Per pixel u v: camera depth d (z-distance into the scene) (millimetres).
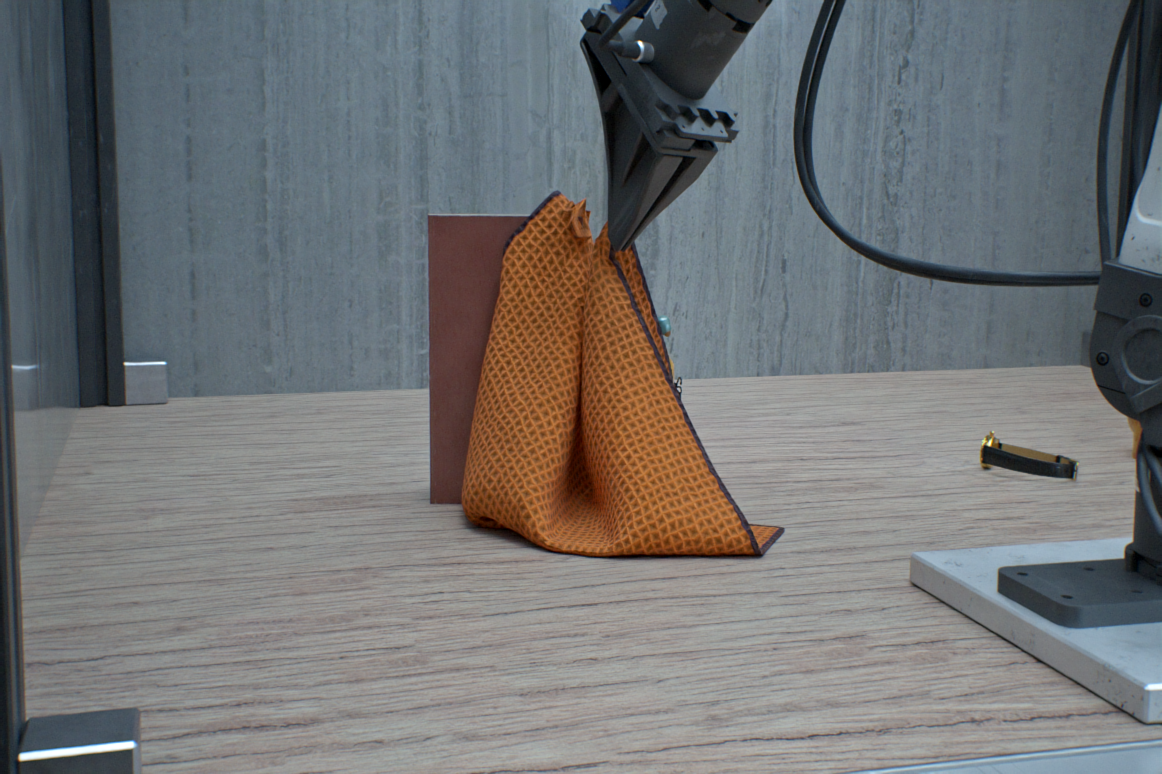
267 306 1461
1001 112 1661
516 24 1494
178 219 1427
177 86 1411
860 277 1639
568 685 685
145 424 1309
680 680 693
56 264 1181
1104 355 758
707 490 911
